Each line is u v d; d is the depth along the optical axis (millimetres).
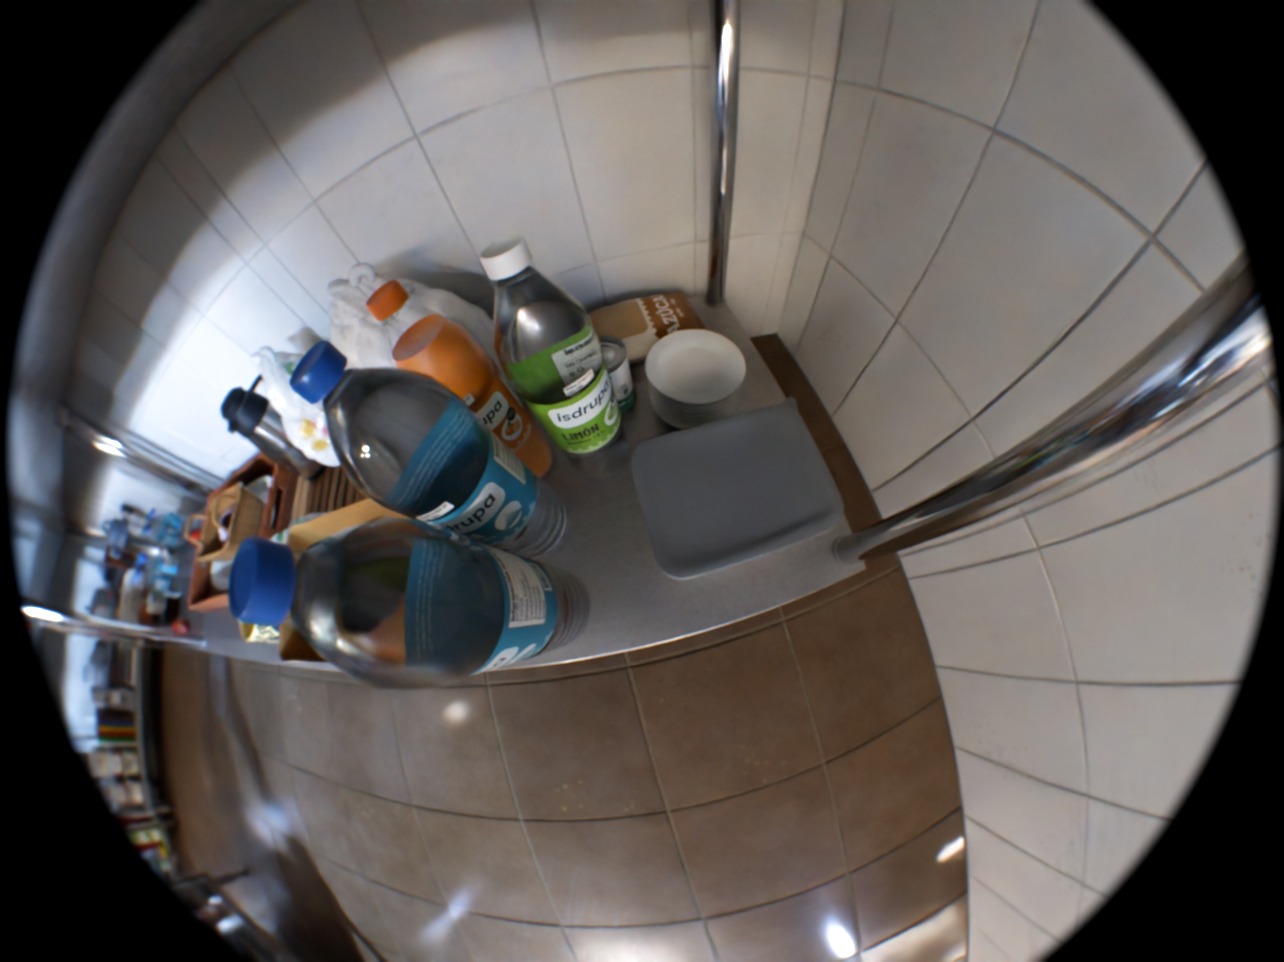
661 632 342
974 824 183
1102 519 124
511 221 400
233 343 311
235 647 334
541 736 439
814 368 668
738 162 381
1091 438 62
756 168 392
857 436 577
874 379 482
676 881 280
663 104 288
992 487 129
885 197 299
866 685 414
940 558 391
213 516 322
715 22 157
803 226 507
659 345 431
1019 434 227
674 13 169
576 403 269
